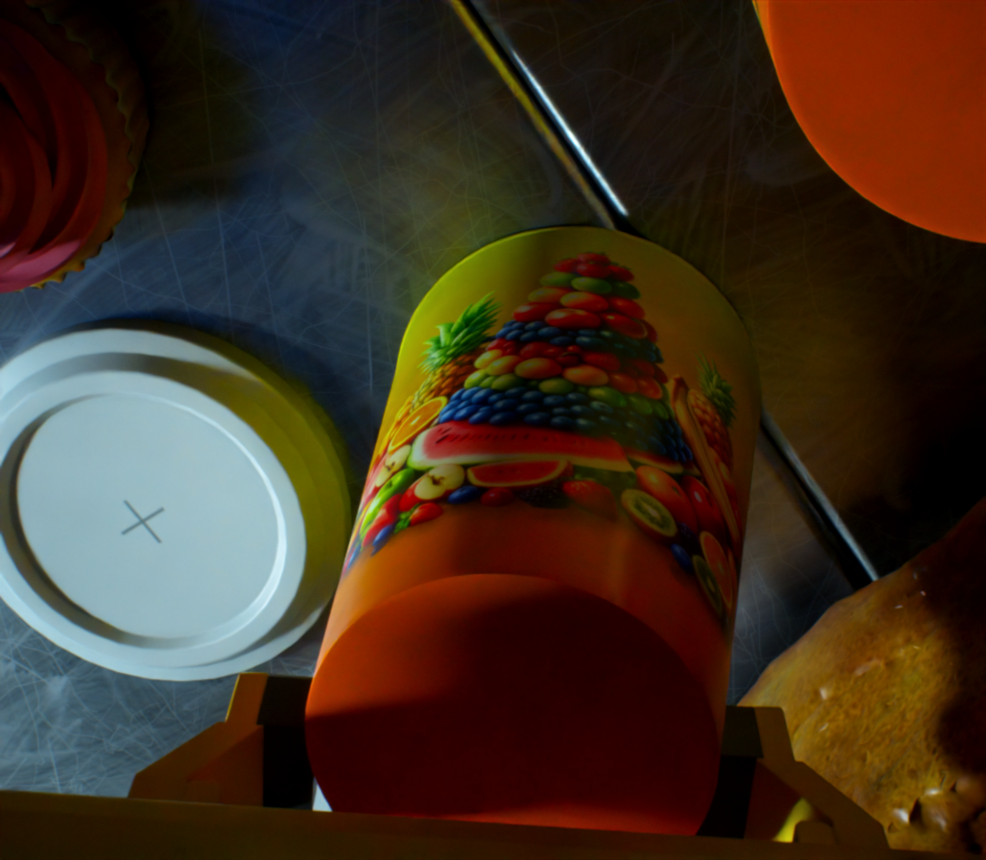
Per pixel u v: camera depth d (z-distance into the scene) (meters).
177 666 0.404
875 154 0.211
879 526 0.376
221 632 0.399
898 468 0.369
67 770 0.438
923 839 0.292
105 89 0.322
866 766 0.314
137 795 0.251
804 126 0.210
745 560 0.384
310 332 0.372
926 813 0.293
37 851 0.227
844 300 0.353
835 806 0.260
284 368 0.377
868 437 0.367
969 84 0.205
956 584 0.325
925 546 0.377
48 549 0.396
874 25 0.204
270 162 0.355
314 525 0.383
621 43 0.335
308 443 0.377
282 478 0.376
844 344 0.358
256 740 0.271
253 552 0.389
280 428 0.375
